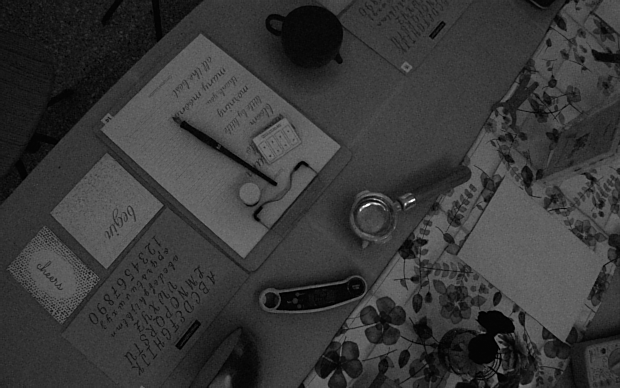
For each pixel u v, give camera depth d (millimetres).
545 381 607
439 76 690
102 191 592
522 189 665
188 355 564
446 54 700
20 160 1072
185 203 598
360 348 589
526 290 627
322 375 576
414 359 594
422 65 690
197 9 667
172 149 611
